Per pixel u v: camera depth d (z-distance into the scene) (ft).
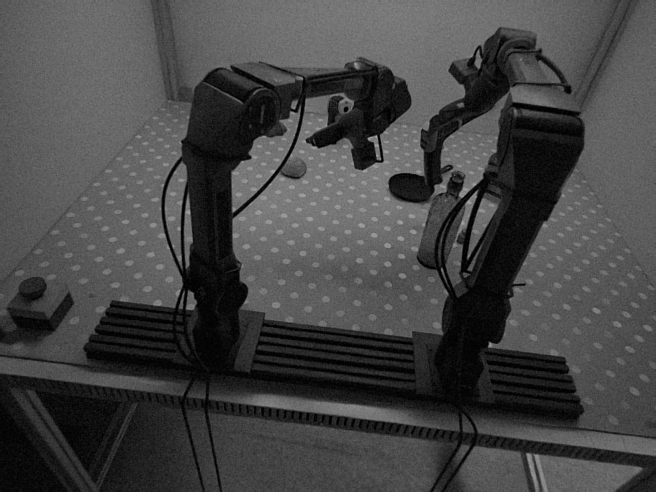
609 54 4.273
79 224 3.289
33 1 2.779
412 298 3.038
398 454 5.245
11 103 2.704
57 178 3.229
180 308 2.792
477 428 2.384
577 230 3.809
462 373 2.264
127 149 4.115
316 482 4.929
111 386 2.372
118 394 2.429
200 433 5.216
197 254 2.084
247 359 2.422
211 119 1.697
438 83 4.717
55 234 3.186
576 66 4.492
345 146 4.534
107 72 3.706
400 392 2.446
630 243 3.669
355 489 4.912
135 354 2.407
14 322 2.603
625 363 2.789
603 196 4.127
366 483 4.969
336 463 5.102
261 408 2.411
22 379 2.403
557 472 5.258
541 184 1.695
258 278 3.046
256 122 1.717
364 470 5.072
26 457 4.848
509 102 1.795
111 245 3.155
